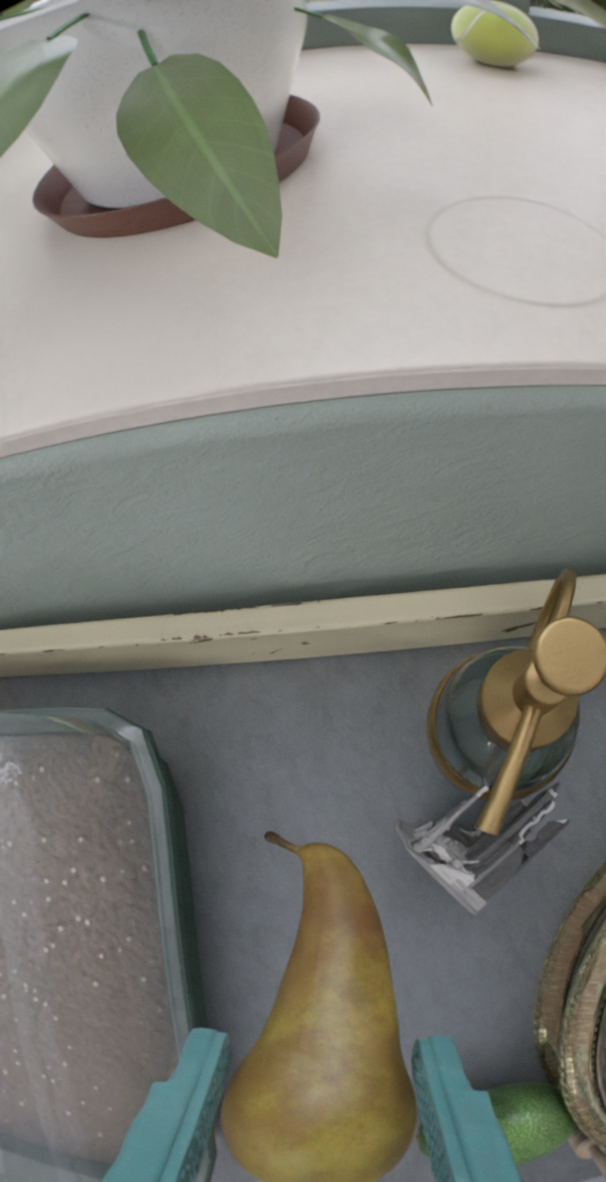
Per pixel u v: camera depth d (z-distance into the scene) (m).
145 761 0.275
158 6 0.116
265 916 0.294
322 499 0.243
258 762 0.327
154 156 0.125
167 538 0.265
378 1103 0.118
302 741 0.329
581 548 0.296
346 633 0.307
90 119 0.161
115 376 0.189
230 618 0.306
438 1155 0.086
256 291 0.197
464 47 0.277
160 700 0.347
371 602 0.300
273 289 0.196
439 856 0.260
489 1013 0.258
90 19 0.113
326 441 0.206
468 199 0.210
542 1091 0.205
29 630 0.318
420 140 0.237
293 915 0.293
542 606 0.290
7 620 0.349
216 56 0.146
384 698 0.332
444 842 0.278
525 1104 0.196
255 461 0.215
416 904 0.288
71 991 0.244
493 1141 0.082
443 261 0.194
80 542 0.262
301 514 0.253
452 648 0.338
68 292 0.215
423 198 0.213
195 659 0.337
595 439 0.206
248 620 0.304
